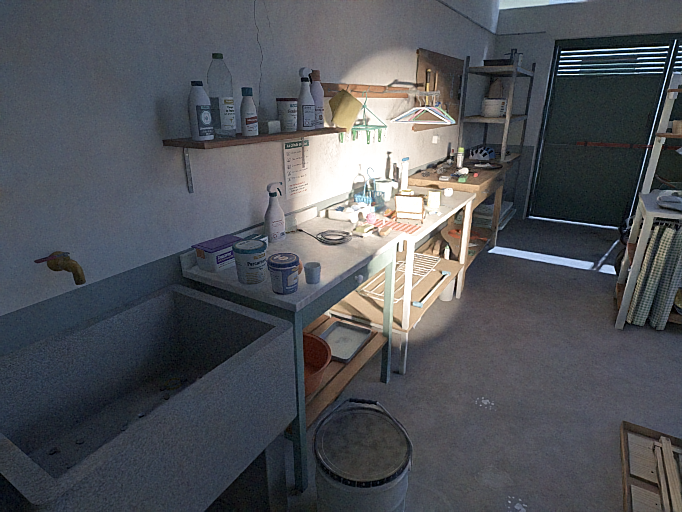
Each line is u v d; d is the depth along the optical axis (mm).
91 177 1217
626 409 2099
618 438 1919
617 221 5040
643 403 2141
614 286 3485
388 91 2645
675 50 4287
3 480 764
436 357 2520
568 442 1896
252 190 1818
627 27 4310
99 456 792
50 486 731
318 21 1995
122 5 1202
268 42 1734
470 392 2219
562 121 5021
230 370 1045
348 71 2306
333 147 2319
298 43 1899
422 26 3057
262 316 1305
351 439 1400
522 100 5017
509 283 3537
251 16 1628
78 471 760
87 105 1171
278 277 1326
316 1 1954
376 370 2397
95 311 1303
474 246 3891
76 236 1212
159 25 1310
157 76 1336
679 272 2513
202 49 1463
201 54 1463
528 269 3829
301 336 1416
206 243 1552
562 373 2375
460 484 1688
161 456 896
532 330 2817
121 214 1318
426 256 3307
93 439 1215
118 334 1333
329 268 1573
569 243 4526
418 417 2044
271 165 1896
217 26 1500
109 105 1223
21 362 1102
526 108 5002
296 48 1894
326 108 2189
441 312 3052
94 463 777
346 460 1318
